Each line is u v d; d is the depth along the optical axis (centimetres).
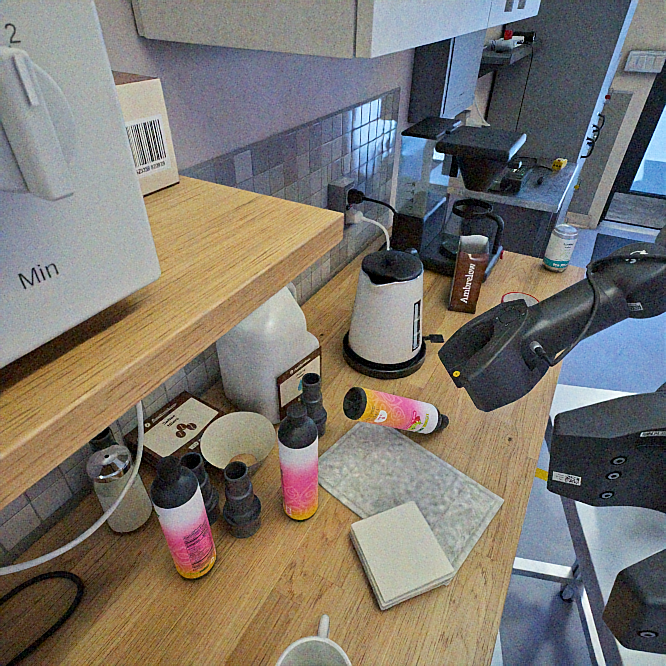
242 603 60.5
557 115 215.7
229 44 53.5
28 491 64.8
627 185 368.9
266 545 66.6
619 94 327.2
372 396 72.9
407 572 61.0
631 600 19.9
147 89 32.9
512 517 70.7
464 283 110.7
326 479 75.0
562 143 220.3
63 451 18.4
